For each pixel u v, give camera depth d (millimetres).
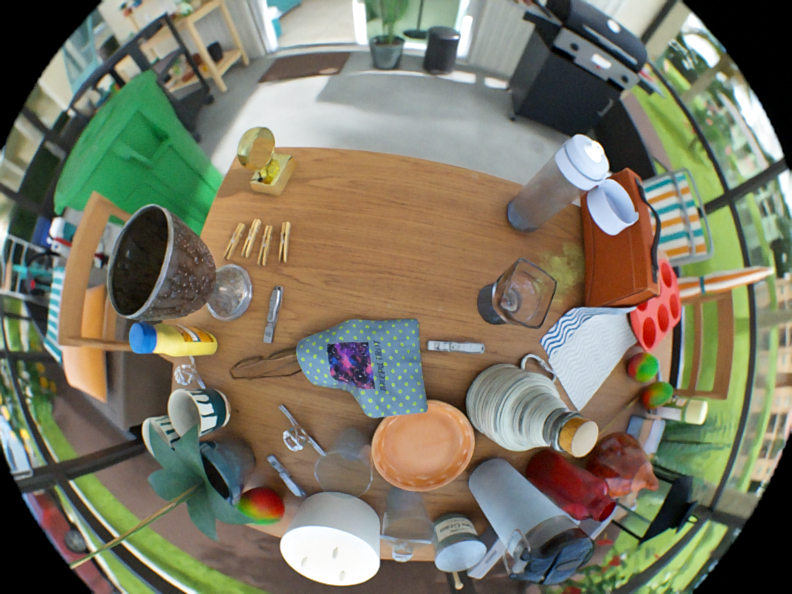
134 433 584
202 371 372
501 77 1449
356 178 434
